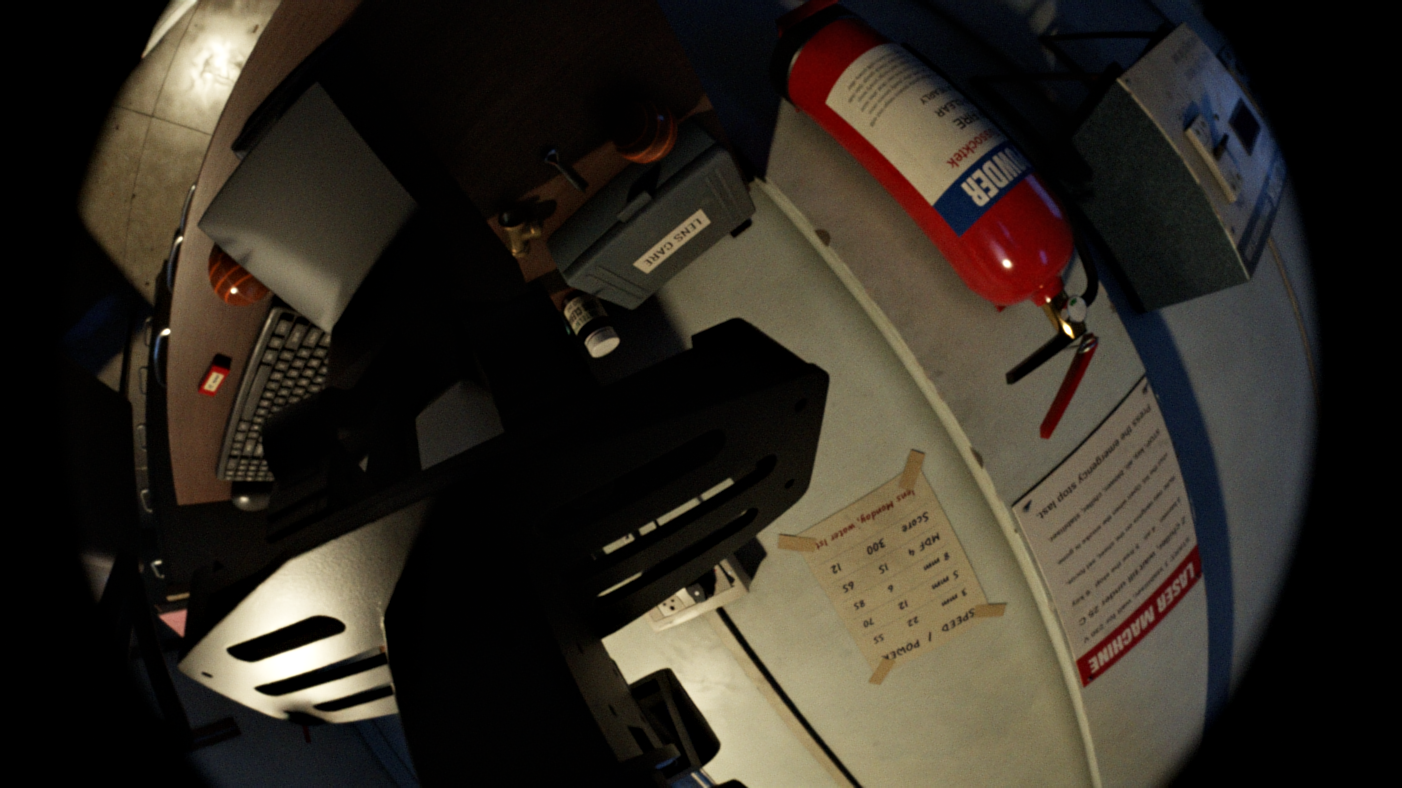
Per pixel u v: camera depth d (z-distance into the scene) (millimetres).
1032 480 378
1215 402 291
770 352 76
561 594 64
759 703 551
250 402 265
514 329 79
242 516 411
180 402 195
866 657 501
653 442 55
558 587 62
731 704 567
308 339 278
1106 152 280
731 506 78
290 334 258
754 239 593
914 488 501
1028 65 425
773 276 582
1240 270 142
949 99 280
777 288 580
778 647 550
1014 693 399
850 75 320
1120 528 314
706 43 549
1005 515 395
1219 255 169
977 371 413
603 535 61
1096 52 356
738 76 528
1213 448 287
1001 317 403
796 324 569
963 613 456
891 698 478
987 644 434
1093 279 279
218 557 326
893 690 479
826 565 535
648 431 54
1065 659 331
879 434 523
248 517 422
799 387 68
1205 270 201
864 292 464
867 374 532
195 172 367
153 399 300
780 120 504
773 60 375
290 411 60
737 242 602
